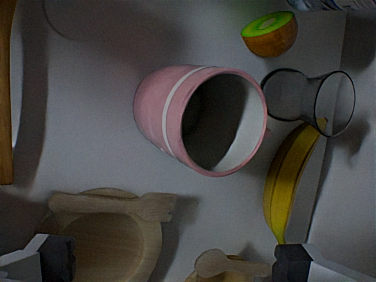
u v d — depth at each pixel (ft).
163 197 1.087
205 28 1.087
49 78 0.890
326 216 1.576
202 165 0.894
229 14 1.119
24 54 0.844
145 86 0.952
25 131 0.890
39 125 0.905
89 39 0.919
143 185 1.108
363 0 0.953
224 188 1.280
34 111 0.890
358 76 1.430
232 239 1.365
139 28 0.981
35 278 0.370
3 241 0.919
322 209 1.598
